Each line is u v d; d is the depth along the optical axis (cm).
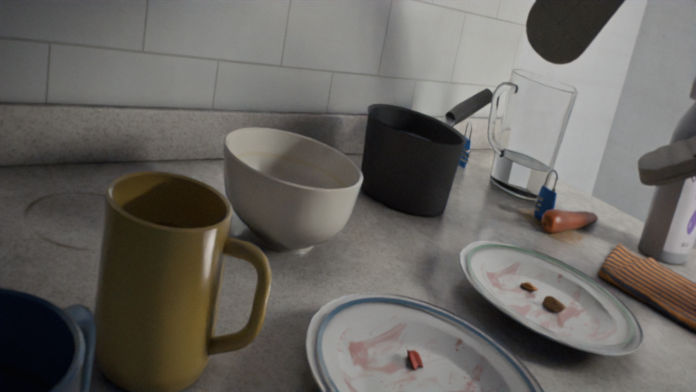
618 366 62.8
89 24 65.6
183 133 76.3
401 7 98.3
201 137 78.3
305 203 58.8
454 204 91.8
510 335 62.0
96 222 58.7
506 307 62.4
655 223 94.8
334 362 46.5
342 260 65.8
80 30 65.2
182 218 45.8
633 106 168.4
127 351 39.8
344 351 48.8
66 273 50.5
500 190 104.6
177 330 40.0
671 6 160.8
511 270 73.5
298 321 53.5
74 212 59.2
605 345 60.5
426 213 83.3
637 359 65.3
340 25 90.3
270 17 81.3
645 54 165.7
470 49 114.6
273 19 81.7
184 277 39.2
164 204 45.3
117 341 39.8
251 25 79.6
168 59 73.0
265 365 47.2
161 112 73.4
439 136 91.7
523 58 130.1
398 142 80.4
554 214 90.8
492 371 52.2
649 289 82.4
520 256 75.5
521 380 51.4
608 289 79.8
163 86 73.5
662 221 94.0
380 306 55.4
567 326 65.3
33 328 29.1
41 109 64.0
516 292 69.1
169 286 38.9
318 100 91.5
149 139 73.4
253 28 79.9
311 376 47.6
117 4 67.0
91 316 32.0
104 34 67.0
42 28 62.6
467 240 80.8
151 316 39.1
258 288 41.9
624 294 79.9
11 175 62.0
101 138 69.3
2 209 56.1
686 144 88.6
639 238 102.8
